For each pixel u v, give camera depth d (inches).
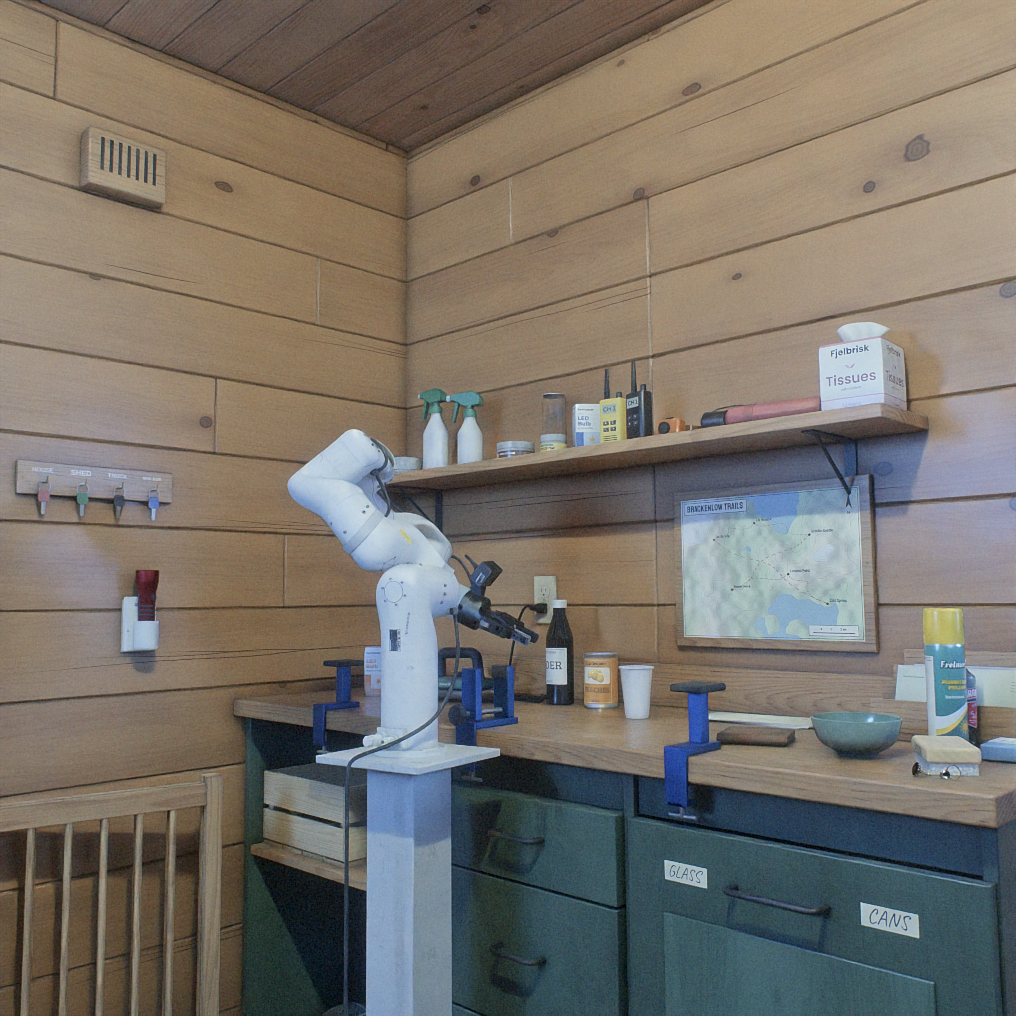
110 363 87.25
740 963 55.03
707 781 56.73
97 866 83.31
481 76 97.71
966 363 68.64
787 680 75.85
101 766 84.20
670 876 58.76
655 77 89.35
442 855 64.11
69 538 83.64
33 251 83.19
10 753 79.12
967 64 69.83
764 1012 53.83
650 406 82.04
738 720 72.04
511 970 67.23
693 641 82.10
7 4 83.16
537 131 99.47
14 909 78.47
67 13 86.79
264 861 93.57
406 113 105.05
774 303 79.44
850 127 75.79
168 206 92.32
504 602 98.64
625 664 86.77
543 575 95.18
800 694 75.03
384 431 108.83
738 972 55.08
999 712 59.06
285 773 95.15
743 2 83.27
